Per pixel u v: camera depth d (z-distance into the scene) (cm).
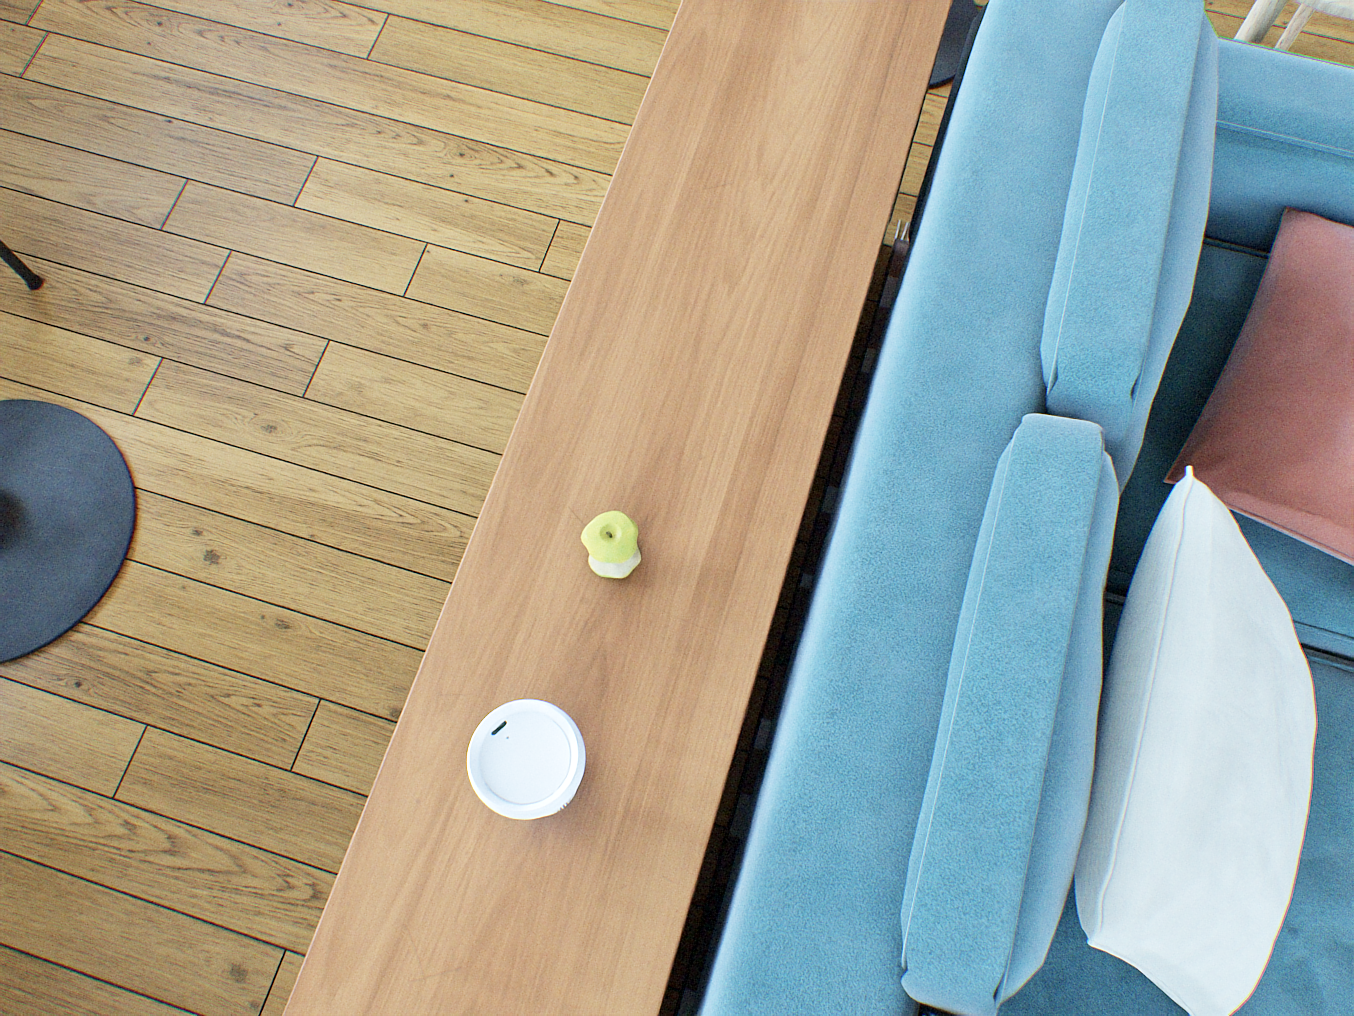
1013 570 97.7
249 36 222.9
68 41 223.0
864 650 99.2
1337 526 129.2
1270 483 130.4
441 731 103.7
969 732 93.1
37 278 202.7
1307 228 143.3
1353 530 128.8
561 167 211.6
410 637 180.9
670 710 104.2
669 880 99.0
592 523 103.8
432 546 186.1
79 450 190.8
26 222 208.6
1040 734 92.0
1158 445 142.4
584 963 96.8
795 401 114.8
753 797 134.4
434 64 220.2
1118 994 121.3
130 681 178.9
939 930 87.8
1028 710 92.8
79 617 181.3
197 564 185.5
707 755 102.7
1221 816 96.6
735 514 110.7
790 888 92.5
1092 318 105.6
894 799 94.8
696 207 122.9
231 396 195.9
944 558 102.0
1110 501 102.2
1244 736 99.3
